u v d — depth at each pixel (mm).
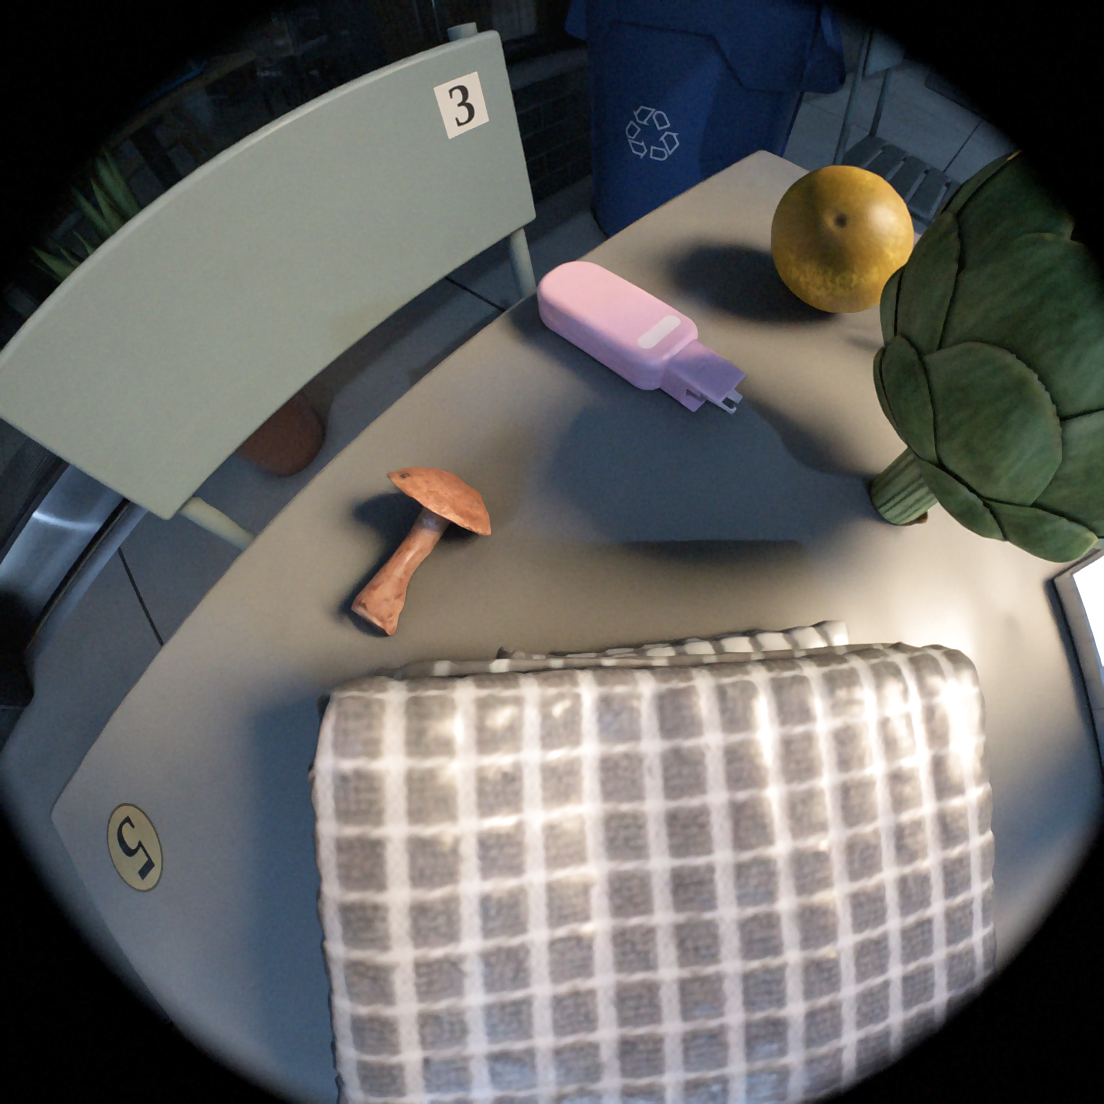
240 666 142
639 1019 56
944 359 71
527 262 356
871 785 69
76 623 931
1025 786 111
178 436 220
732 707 76
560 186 1335
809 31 525
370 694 67
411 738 64
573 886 67
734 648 115
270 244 194
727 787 72
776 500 152
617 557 149
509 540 153
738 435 161
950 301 66
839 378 169
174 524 1007
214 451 246
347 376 1115
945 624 134
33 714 846
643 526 152
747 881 64
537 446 164
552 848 68
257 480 1029
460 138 225
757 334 177
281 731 135
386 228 238
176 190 140
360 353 1139
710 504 153
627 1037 54
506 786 68
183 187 141
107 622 928
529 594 146
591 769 76
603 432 164
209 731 135
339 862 56
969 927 54
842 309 158
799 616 139
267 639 145
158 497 230
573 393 170
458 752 66
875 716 73
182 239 157
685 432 163
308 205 194
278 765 131
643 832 71
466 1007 53
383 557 153
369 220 226
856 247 126
